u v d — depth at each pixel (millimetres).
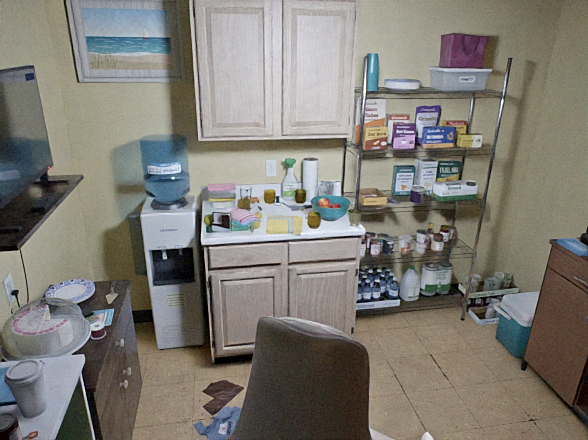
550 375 2531
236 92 2430
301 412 1081
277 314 2650
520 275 3461
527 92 3090
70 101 2594
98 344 1809
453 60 2660
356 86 2861
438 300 3546
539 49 2990
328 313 2717
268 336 1089
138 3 2466
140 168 2810
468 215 3380
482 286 3504
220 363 2821
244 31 2324
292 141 2921
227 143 2849
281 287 2587
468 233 3442
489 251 3542
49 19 2424
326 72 2477
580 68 2793
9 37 1942
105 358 1740
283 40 2376
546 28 2944
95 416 1652
